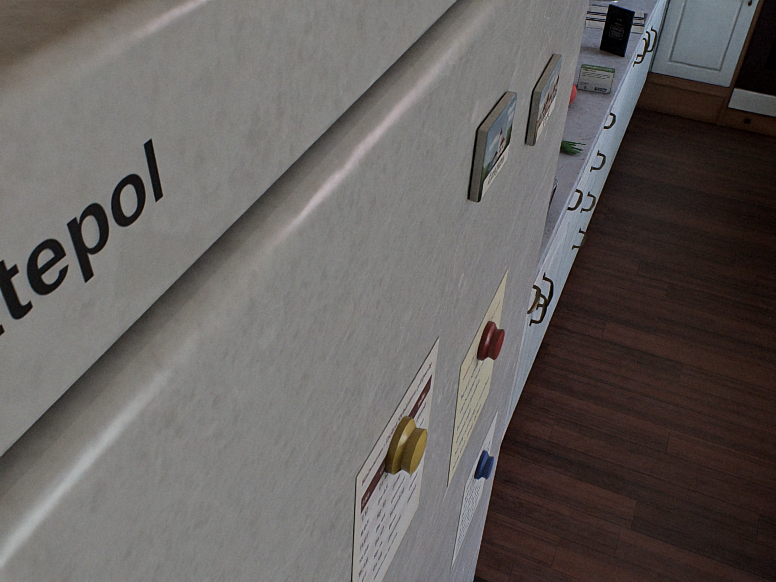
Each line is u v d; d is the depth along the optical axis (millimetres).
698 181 3314
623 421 2302
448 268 388
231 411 198
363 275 266
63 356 136
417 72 271
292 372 230
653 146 3527
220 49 155
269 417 223
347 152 231
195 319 175
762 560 1968
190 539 197
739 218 3113
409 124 266
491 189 432
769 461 2204
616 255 2908
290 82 186
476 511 890
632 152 3481
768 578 1930
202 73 151
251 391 206
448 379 477
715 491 2123
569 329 2597
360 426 318
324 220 220
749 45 3408
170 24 138
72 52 120
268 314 203
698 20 3436
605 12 2470
